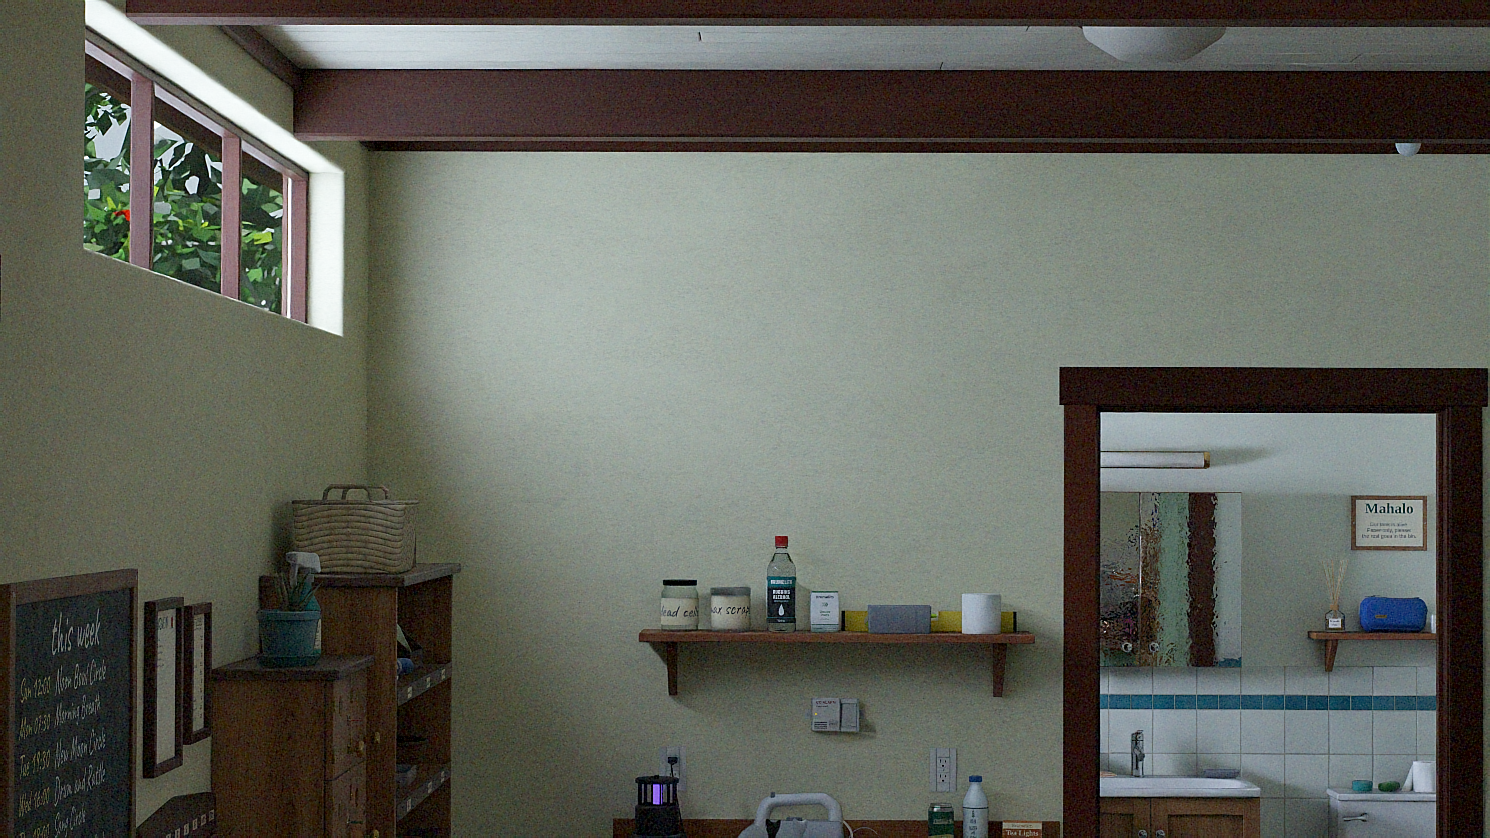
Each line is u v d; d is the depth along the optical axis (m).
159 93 5.473
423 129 6.304
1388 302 7.409
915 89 6.291
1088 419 7.398
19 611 4.021
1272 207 7.419
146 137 5.311
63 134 4.308
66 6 4.322
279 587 5.546
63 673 4.268
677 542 7.422
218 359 5.489
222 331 5.527
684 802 7.407
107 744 4.547
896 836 7.381
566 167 7.447
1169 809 9.449
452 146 7.434
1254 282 7.415
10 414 4.020
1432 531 9.905
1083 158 7.428
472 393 7.437
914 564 7.412
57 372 4.278
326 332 6.785
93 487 4.503
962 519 7.412
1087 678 7.383
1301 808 9.886
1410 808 9.685
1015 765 7.397
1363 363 7.407
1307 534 9.911
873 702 7.405
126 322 4.723
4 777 3.948
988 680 7.403
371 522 6.036
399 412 7.439
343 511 6.033
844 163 7.437
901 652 7.407
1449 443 7.387
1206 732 9.896
